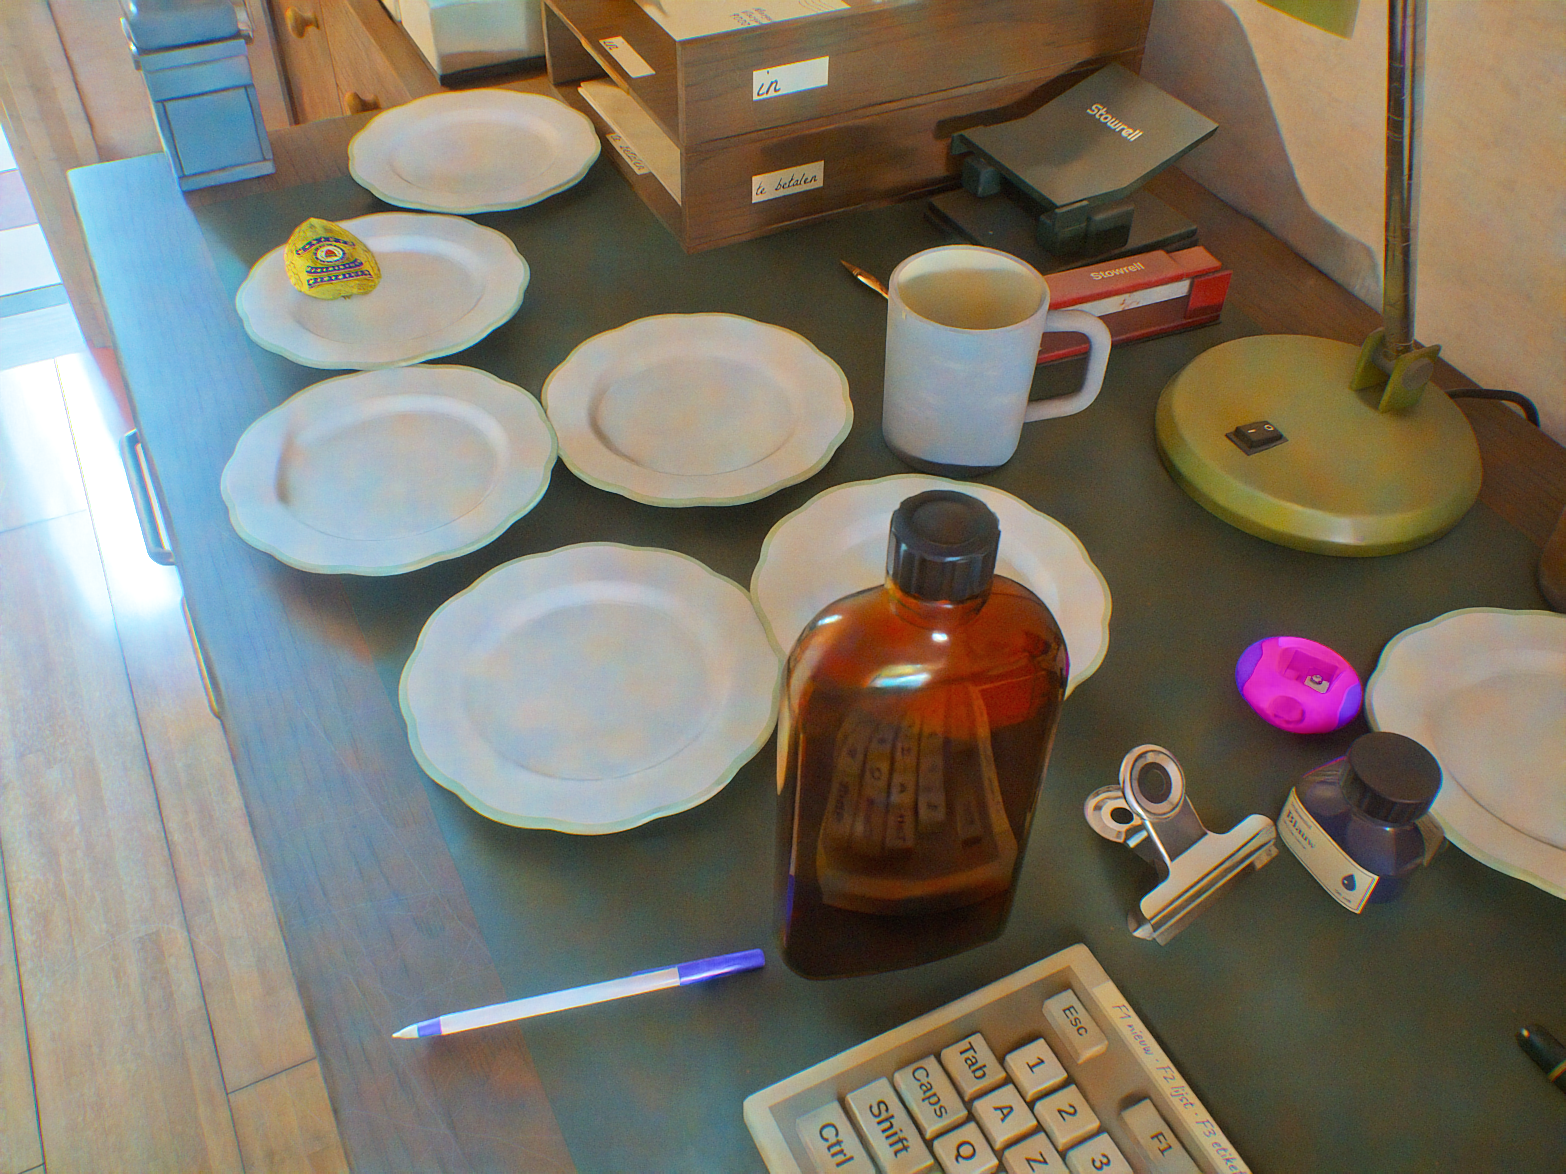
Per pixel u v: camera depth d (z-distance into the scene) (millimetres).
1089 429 785
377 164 949
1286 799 607
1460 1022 535
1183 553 715
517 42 1123
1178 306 859
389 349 799
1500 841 572
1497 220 804
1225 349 800
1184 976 546
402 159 969
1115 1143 482
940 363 699
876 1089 487
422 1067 515
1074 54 940
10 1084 1287
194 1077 1295
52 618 1698
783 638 644
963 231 905
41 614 1702
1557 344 793
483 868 575
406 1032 519
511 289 843
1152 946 555
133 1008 1342
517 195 922
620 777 595
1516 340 817
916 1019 514
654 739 616
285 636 664
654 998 536
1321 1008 538
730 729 611
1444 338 862
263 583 689
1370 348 751
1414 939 560
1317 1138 502
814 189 915
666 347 813
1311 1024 533
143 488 893
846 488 721
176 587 1739
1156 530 727
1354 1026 533
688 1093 510
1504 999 542
